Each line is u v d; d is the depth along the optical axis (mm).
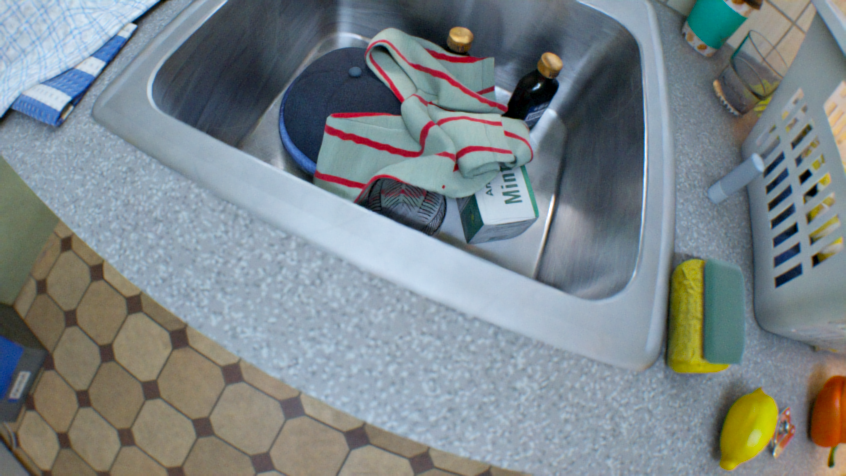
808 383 163
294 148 473
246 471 792
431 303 233
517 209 409
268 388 930
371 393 203
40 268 1027
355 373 209
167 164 274
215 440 832
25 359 768
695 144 311
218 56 408
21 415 733
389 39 462
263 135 530
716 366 170
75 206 252
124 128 287
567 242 398
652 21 411
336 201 265
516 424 191
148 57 332
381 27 604
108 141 284
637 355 207
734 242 254
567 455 177
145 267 233
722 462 139
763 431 123
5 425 691
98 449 747
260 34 467
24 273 989
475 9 503
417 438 188
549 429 188
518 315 226
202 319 220
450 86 459
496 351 217
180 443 811
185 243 245
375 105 445
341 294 234
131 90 311
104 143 283
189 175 269
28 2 292
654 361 203
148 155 279
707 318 179
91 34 335
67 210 249
